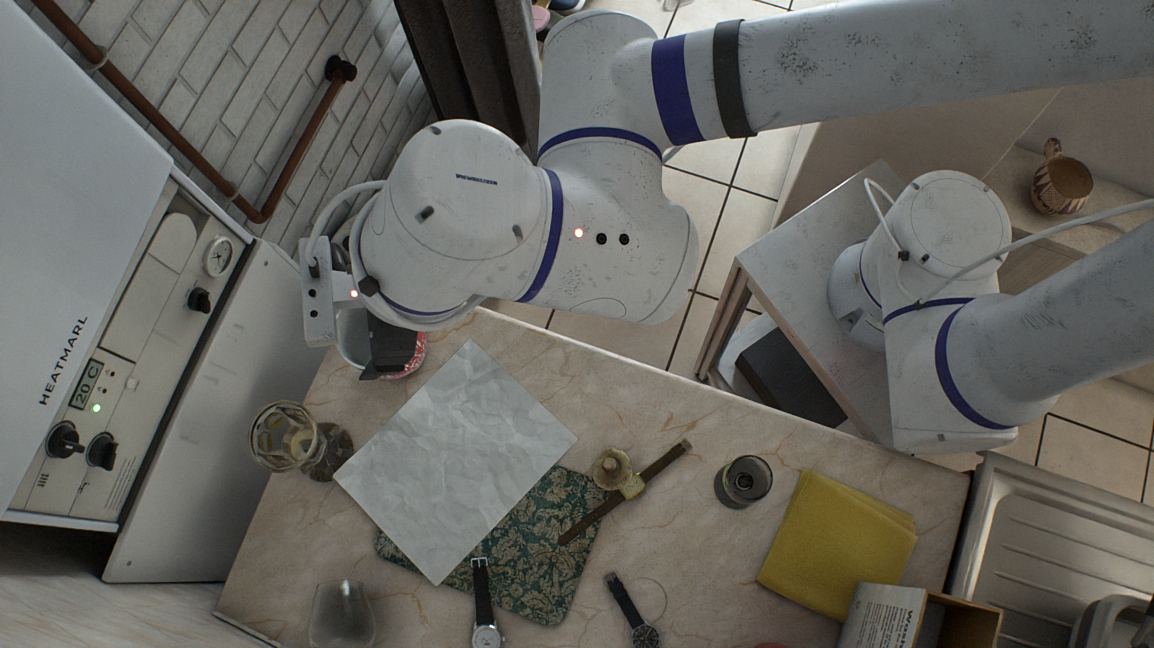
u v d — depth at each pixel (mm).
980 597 943
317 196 1722
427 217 471
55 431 755
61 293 665
